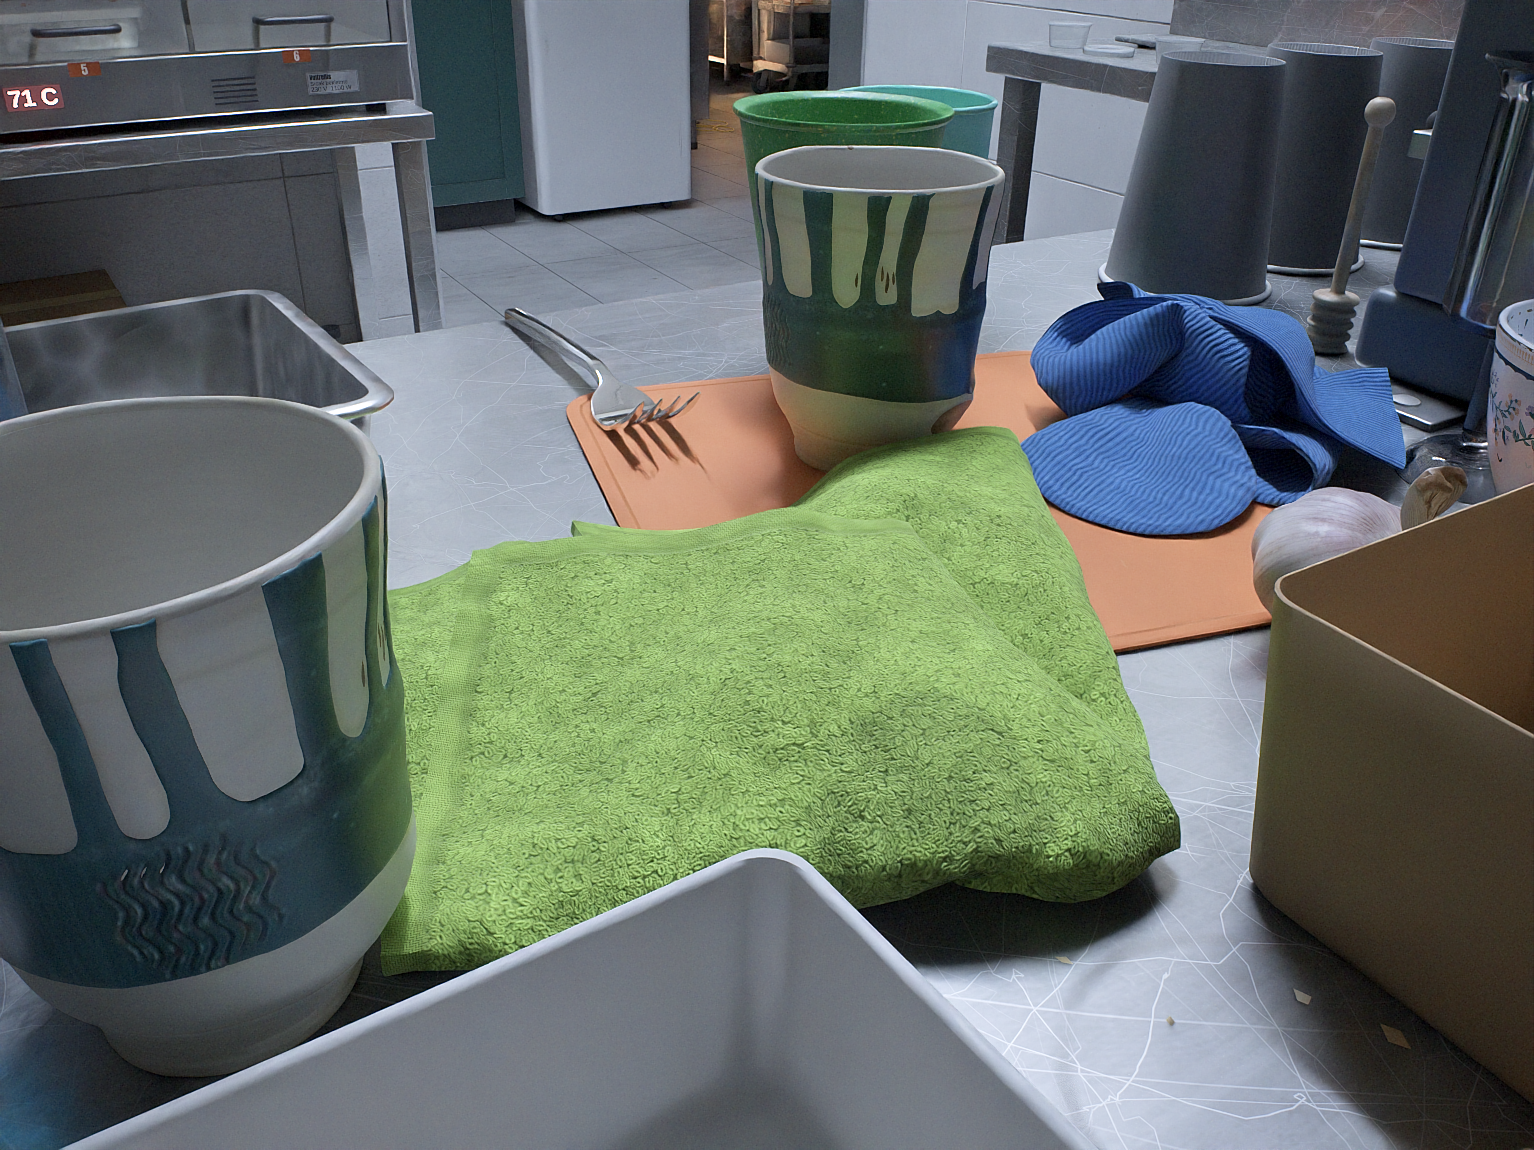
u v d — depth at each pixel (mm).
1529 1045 198
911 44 2648
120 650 147
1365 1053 214
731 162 5528
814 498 363
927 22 2585
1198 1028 219
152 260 2224
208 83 1692
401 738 202
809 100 494
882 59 2746
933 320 377
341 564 169
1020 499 341
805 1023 190
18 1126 196
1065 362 449
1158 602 348
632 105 4385
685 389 489
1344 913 226
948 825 232
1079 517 394
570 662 279
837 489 344
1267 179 592
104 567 213
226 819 168
